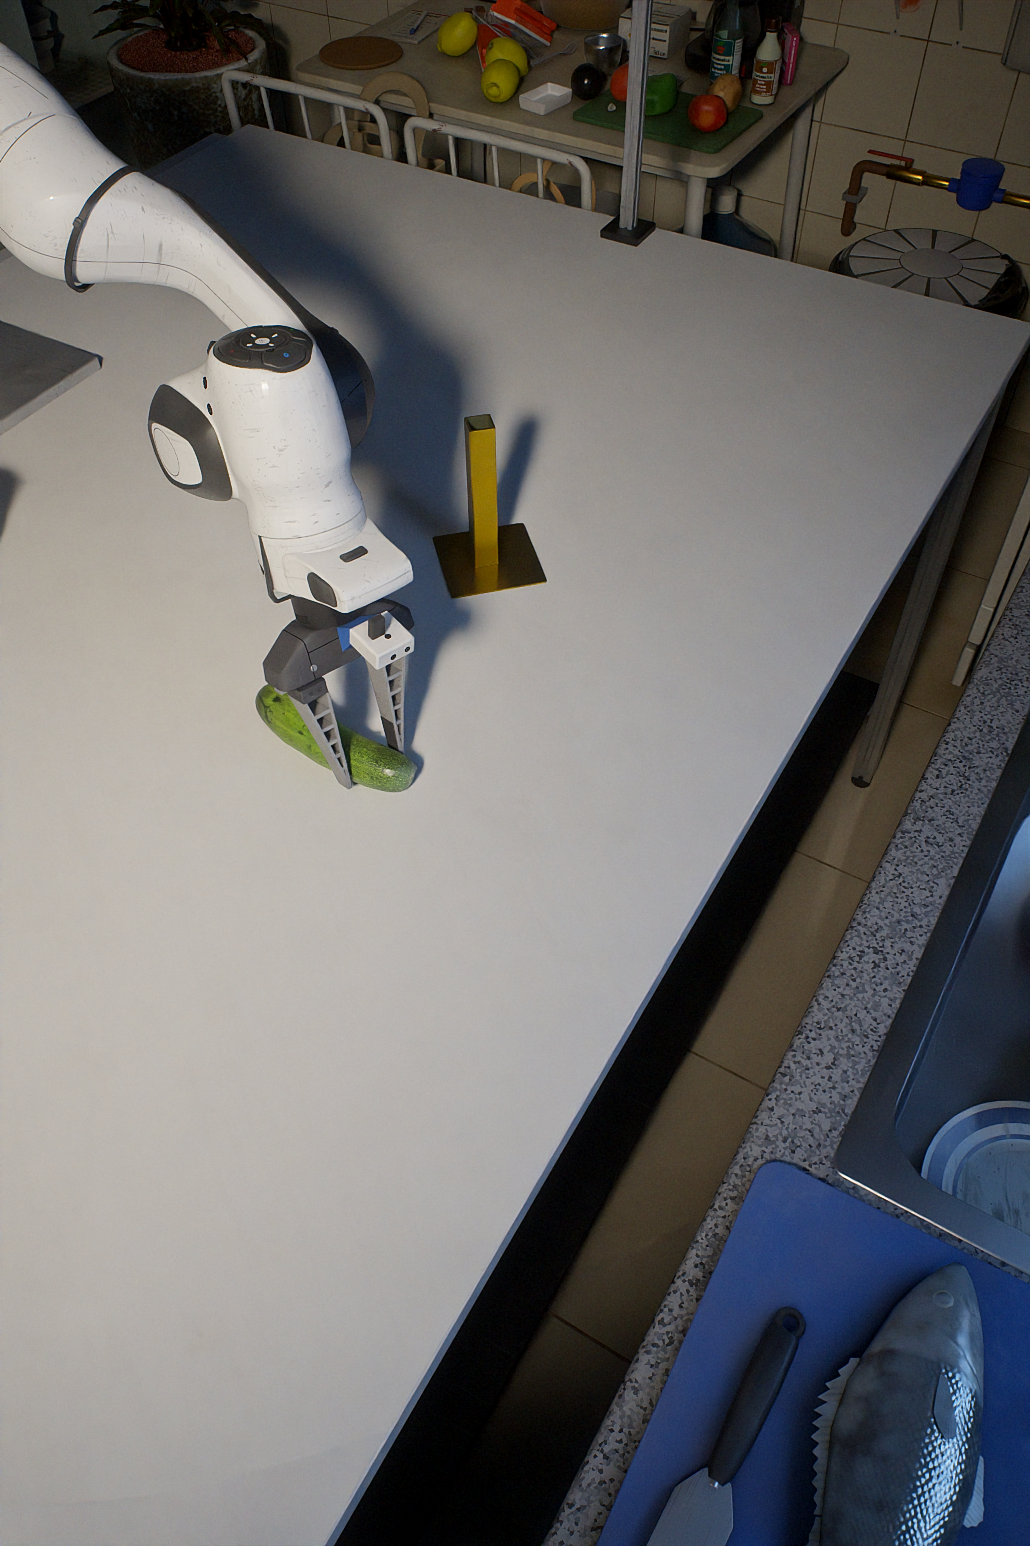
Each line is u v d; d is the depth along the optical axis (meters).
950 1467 0.687
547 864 0.991
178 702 1.115
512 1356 1.373
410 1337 0.752
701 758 1.066
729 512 1.297
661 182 3.025
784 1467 0.720
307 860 0.995
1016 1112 1.037
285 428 0.823
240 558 1.251
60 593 1.216
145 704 1.113
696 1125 1.795
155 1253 0.787
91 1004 0.908
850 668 2.428
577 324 1.557
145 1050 0.883
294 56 3.341
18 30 2.865
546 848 1.002
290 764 1.064
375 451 1.374
